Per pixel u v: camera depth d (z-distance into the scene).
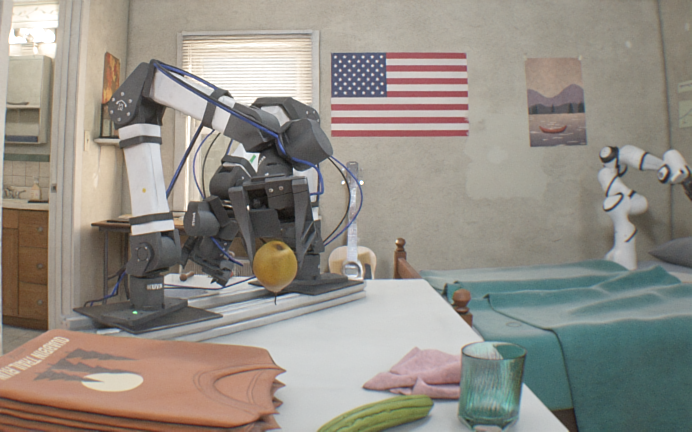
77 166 3.185
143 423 0.540
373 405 0.619
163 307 1.035
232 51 4.108
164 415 0.536
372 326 1.115
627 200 2.655
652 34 3.561
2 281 3.516
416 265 3.629
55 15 4.205
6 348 3.061
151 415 0.535
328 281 1.355
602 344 1.580
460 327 1.070
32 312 3.461
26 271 3.500
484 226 3.594
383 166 3.741
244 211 0.842
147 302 1.015
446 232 3.627
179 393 0.615
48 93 4.122
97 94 3.535
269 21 3.969
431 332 1.048
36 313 3.457
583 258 3.460
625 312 1.775
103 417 0.547
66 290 3.075
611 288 2.132
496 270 2.873
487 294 2.088
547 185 3.562
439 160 3.692
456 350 0.923
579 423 1.548
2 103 2.400
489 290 2.276
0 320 2.303
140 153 1.058
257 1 3.999
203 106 1.005
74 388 0.606
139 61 4.066
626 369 1.547
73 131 3.181
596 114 3.565
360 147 3.778
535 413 0.625
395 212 3.693
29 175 4.079
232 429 0.528
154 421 0.543
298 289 1.280
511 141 3.636
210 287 1.525
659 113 3.490
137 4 4.122
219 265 1.220
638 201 2.644
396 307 1.273
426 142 3.719
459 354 0.841
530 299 2.054
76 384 0.619
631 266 2.591
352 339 1.027
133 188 1.058
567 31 3.663
